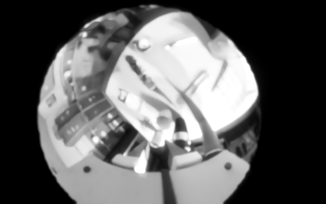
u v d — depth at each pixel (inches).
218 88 4.80
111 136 64.10
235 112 3.57
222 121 6.91
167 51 5.40
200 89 6.89
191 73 6.20
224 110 5.80
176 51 4.92
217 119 7.50
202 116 9.07
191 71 6.01
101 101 52.95
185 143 6.34
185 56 4.91
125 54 7.31
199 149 38.98
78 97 31.92
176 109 10.83
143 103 12.89
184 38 2.68
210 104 7.15
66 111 19.33
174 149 2.25
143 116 15.25
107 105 57.51
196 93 7.59
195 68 5.41
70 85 17.18
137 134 49.00
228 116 5.56
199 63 4.58
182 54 4.89
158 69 7.87
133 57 7.15
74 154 21.39
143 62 7.79
